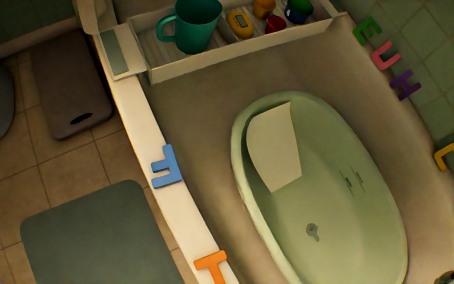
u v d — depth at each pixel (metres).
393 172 0.853
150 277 0.814
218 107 0.976
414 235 0.788
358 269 0.808
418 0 0.642
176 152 0.857
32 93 0.940
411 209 0.809
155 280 0.815
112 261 0.803
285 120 0.872
